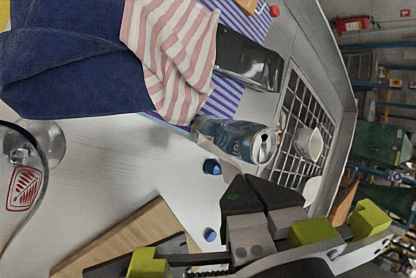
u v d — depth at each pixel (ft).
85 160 0.605
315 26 1.281
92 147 0.615
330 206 2.635
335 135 2.664
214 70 0.828
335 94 2.300
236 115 1.078
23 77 0.336
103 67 0.530
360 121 6.103
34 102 0.430
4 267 0.390
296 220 0.284
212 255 0.284
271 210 0.314
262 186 0.399
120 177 0.712
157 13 0.610
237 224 0.286
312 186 2.340
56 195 0.543
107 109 0.575
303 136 1.542
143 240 0.775
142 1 0.554
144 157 0.769
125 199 0.743
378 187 5.549
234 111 1.049
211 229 1.155
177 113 0.776
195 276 0.280
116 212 0.723
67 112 0.512
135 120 0.710
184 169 0.921
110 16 0.469
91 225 0.652
